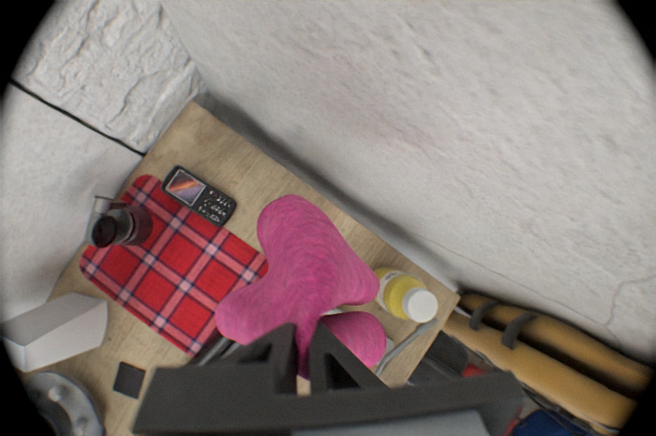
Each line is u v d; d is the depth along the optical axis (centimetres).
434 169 28.2
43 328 33.9
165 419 6.0
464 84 16.8
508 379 6.6
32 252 37.1
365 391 6.6
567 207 20.1
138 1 29.7
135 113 41.8
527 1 10.6
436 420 6.1
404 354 53.3
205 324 49.1
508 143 18.7
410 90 20.4
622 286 23.3
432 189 32.5
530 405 148.1
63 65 26.3
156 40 36.0
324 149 43.9
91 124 35.3
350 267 18.4
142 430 5.8
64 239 42.7
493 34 12.9
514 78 14.2
